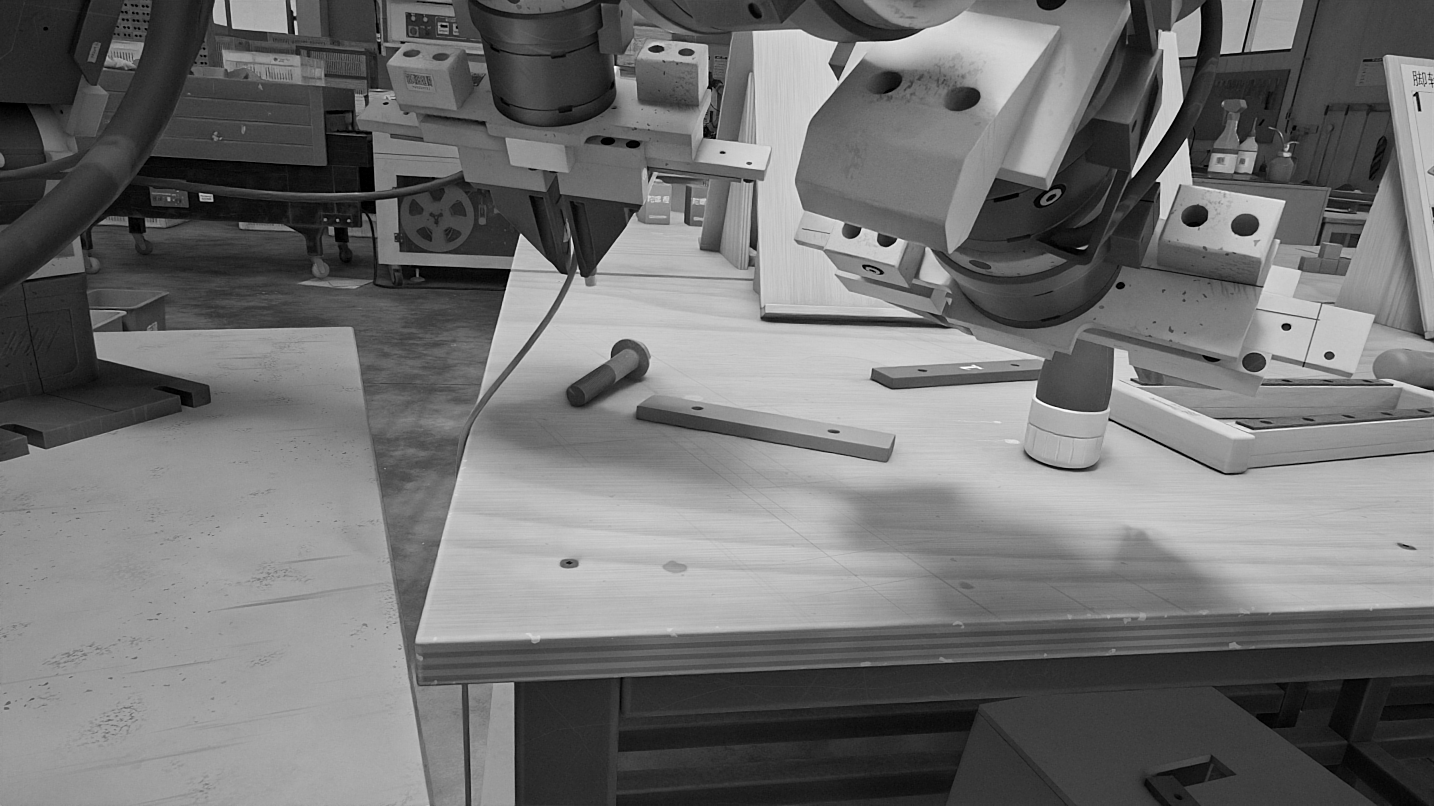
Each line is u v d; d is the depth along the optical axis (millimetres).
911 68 195
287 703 291
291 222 4627
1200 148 10981
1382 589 372
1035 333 307
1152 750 815
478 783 1341
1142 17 189
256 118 4367
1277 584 369
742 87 1027
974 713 1306
